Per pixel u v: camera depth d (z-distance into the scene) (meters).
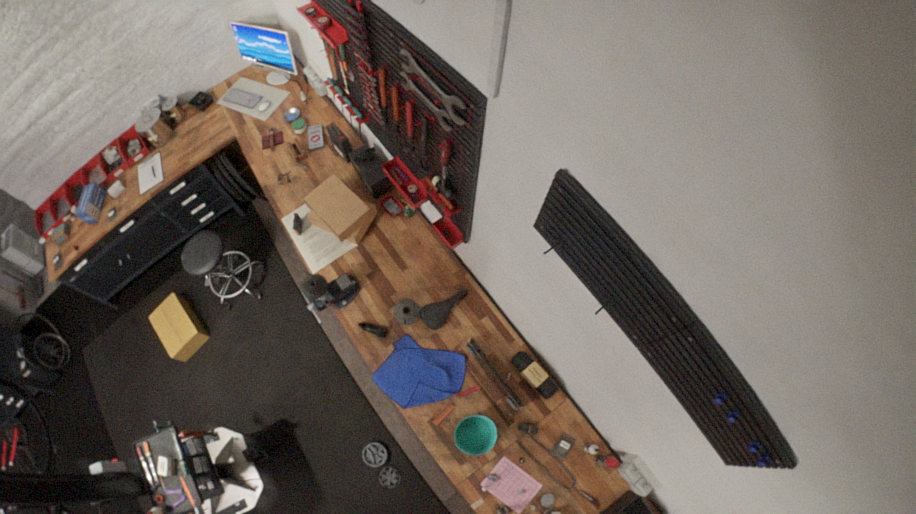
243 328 2.770
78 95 1.762
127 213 2.224
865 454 0.421
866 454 0.418
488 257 1.742
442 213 1.836
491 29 0.803
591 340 1.307
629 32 0.525
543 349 1.812
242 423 2.496
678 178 0.620
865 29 0.215
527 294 1.591
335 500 2.318
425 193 1.868
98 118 2.078
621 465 1.550
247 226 3.105
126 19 1.580
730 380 0.710
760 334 0.612
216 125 2.489
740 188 0.512
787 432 0.631
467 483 1.665
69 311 2.764
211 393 2.568
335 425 2.521
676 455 1.175
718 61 0.427
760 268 0.548
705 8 0.392
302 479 2.364
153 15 1.726
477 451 1.694
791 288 0.503
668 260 0.758
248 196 2.894
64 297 2.816
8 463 2.051
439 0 0.886
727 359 0.732
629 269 0.861
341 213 1.998
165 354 2.664
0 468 1.997
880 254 0.325
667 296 0.777
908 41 0.168
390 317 1.974
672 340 0.840
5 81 1.079
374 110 1.689
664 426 1.152
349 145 2.210
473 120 1.078
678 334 0.808
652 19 0.475
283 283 2.915
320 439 2.479
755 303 0.593
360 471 2.403
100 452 2.293
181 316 2.598
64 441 2.277
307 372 2.659
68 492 0.929
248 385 2.606
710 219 0.601
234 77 2.687
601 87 0.653
